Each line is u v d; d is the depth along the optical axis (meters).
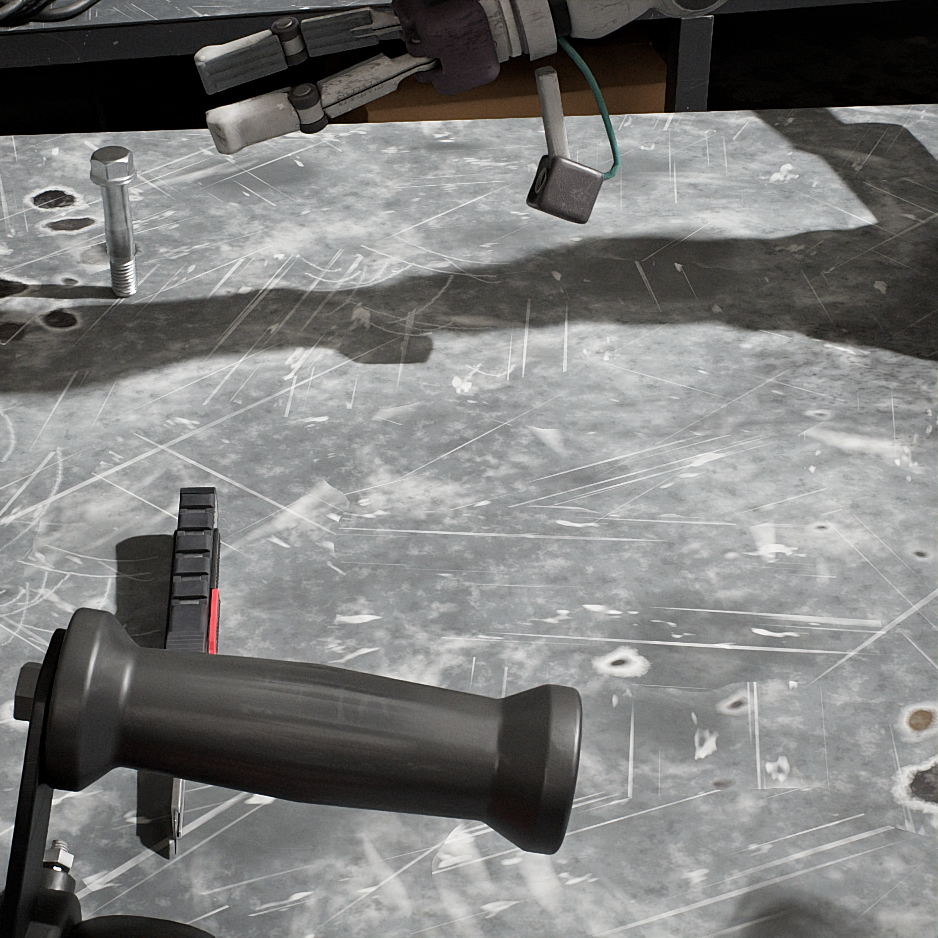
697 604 0.741
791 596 0.745
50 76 2.624
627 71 2.486
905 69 3.140
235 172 1.037
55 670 0.465
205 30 2.144
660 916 0.613
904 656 0.716
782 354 0.888
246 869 0.629
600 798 0.656
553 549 0.768
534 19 0.790
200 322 0.910
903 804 0.654
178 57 3.095
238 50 0.821
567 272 0.950
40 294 0.931
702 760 0.671
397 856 0.634
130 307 0.921
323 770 0.466
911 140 1.071
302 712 0.466
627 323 0.910
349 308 0.921
